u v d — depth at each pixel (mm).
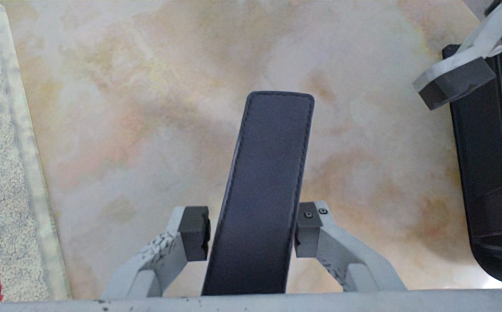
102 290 162
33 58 209
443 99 95
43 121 194
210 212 171
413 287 154
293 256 162
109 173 181
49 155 187
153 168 181
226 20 210
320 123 183
